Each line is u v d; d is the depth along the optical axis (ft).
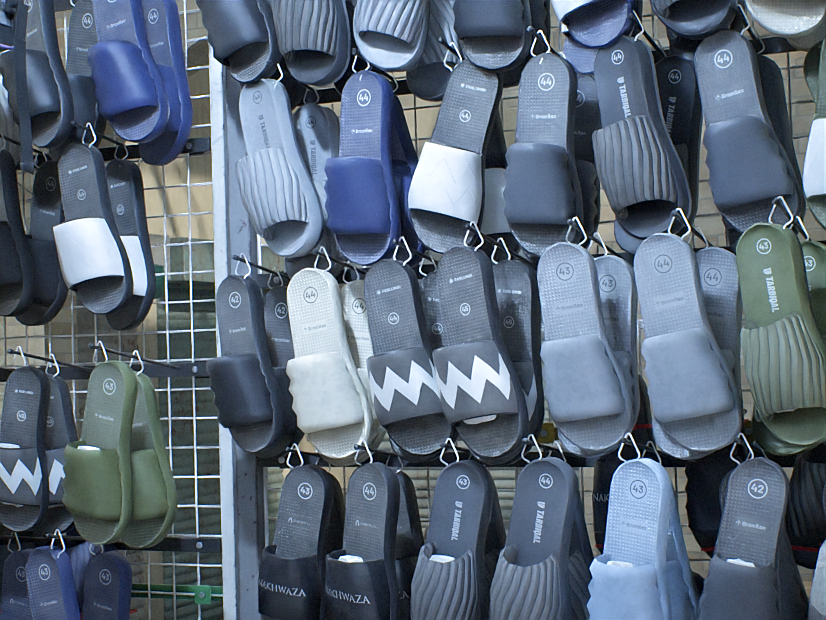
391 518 7.382
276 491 39.179
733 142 6.676
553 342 6.684
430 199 7.348
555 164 7.090
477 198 7.355
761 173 6.668
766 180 6.664
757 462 6.479
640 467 6.642
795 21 6.757
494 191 7.570
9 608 8.498
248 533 8.349
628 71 6.984
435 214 7.483
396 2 7.357
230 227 8.434
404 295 7.365
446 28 7.677
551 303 6.896
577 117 7.521
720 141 6.702
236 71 7.927
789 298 6.337
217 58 7.881
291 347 8.101
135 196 8.547
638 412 7.116
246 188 7.627
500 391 6.801
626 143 6.768
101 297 8.303
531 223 7.282
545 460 6.827
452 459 7.880
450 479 7.190
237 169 7.638
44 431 8.174
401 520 7.745
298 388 7.493
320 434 7.647
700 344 6.458
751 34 7.105
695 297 6.587
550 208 7.094
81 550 8.498
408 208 7.681
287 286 8.153
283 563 7.573
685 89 7.231
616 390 6.727
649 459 6.670
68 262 8.223
